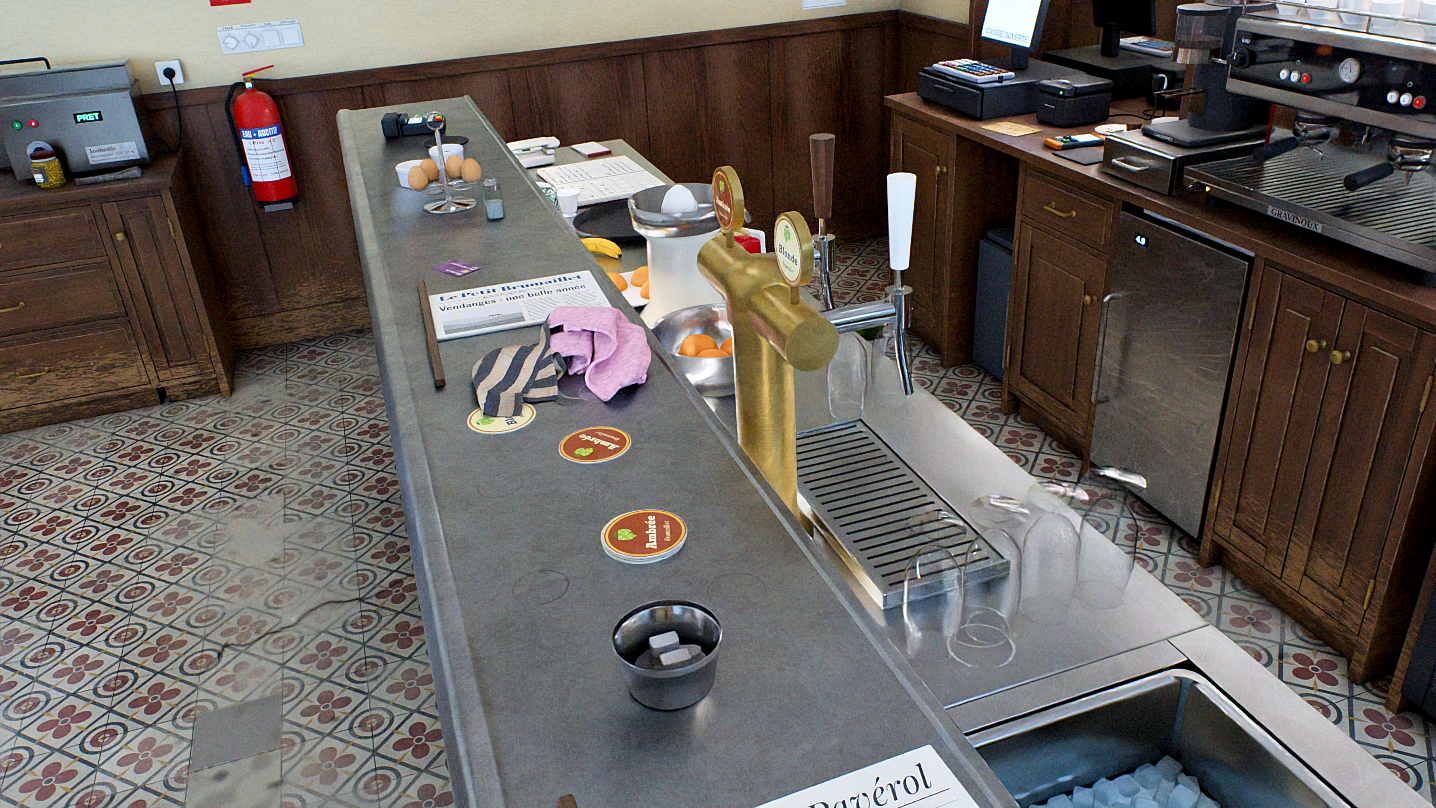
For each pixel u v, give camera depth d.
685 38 4.558
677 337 2.015
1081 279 3.106
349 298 4.569
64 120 3.683
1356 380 2.282
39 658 2.782
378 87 4.244
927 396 1.882
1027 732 1.182
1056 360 3.299
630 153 3.488
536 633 1.059
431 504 1.268
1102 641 1.297
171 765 2.422
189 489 3.506
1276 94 2.432
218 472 3.595
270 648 2.768
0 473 3.670
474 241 2.148
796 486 1.487
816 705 0.950
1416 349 2.123
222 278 4.360
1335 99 2.284
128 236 3.756
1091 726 1.217
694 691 0.948
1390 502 2.253
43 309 3.752
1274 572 2.609
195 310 3.929
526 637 1.054
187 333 3.962
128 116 3.743
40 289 3.721
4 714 2.601
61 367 3.853
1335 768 1.107
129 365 3.929
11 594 3.040
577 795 0.874
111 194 3.650
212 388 4.120
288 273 4.439
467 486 1.313
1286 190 2.455
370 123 3.177
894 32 4.884
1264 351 2.496
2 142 3.860
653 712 0.953
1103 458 3.152
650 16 4.493
